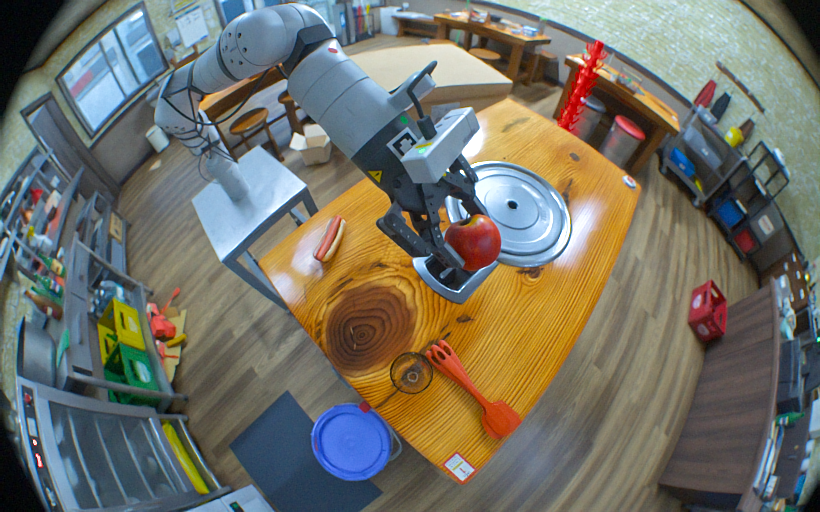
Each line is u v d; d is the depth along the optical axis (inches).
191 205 62.76
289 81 6.87
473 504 34.14
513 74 83.42
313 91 7.05
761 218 43.02
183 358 42.38
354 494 34.42
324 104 7.38
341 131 8.00
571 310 21.83
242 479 32.58
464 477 15.62
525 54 103.02
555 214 26.51
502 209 26.35
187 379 40.37
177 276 51.54
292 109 62.19
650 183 74.58
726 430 21.34
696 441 28.43
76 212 31.03
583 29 70.44
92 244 36.01
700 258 60.14
